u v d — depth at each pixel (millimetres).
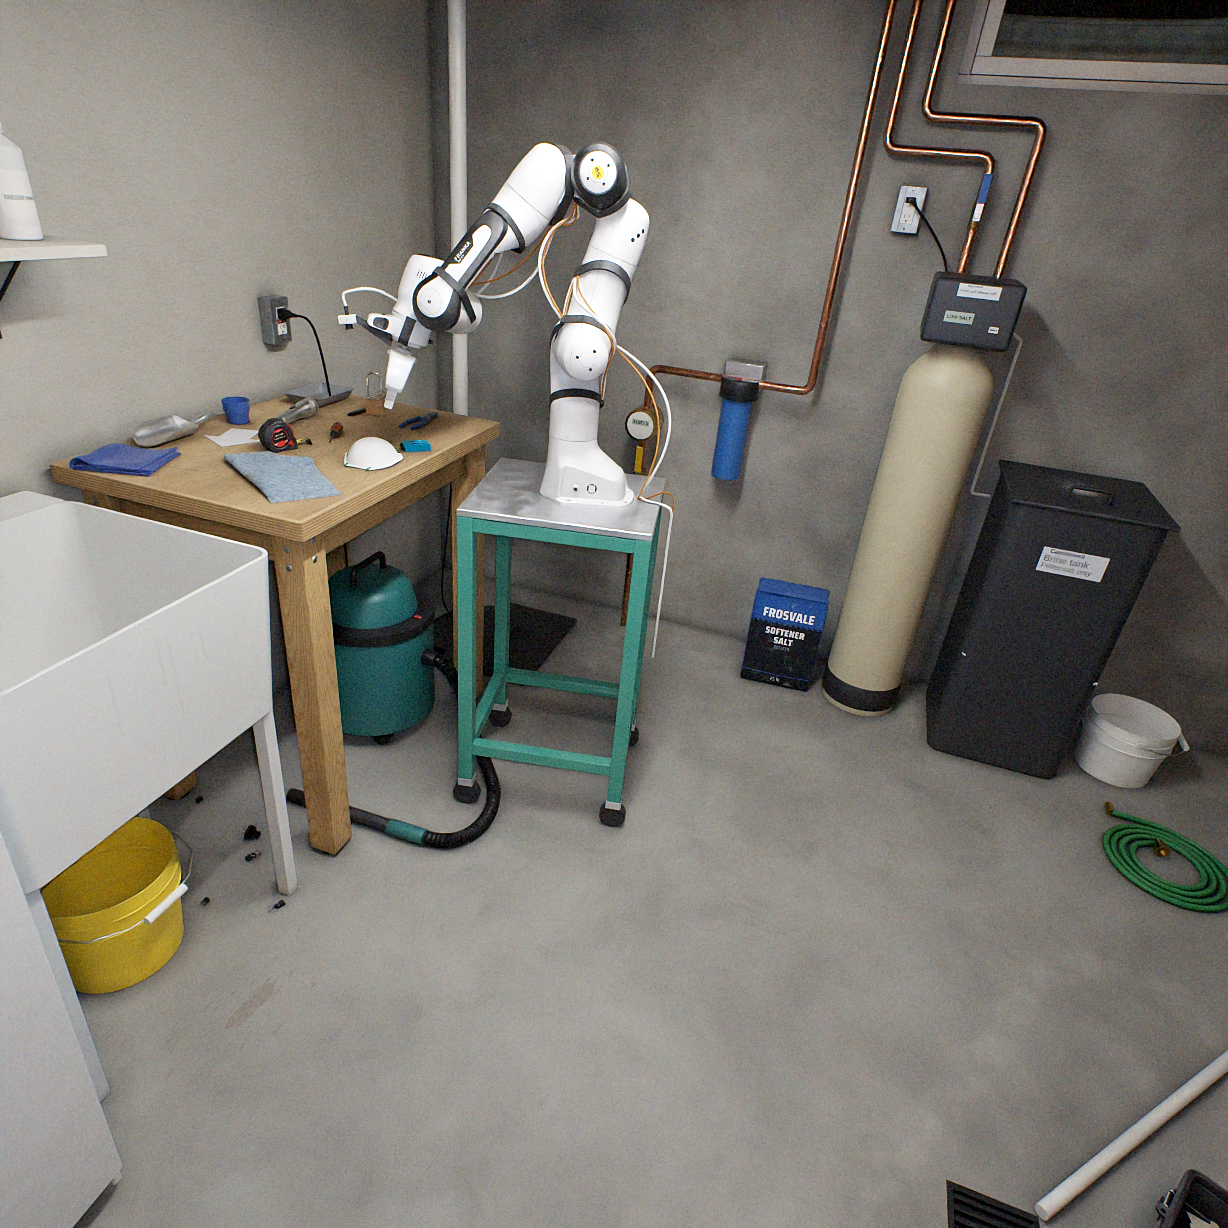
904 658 2603
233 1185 1326
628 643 1837
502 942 1774
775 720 2613
